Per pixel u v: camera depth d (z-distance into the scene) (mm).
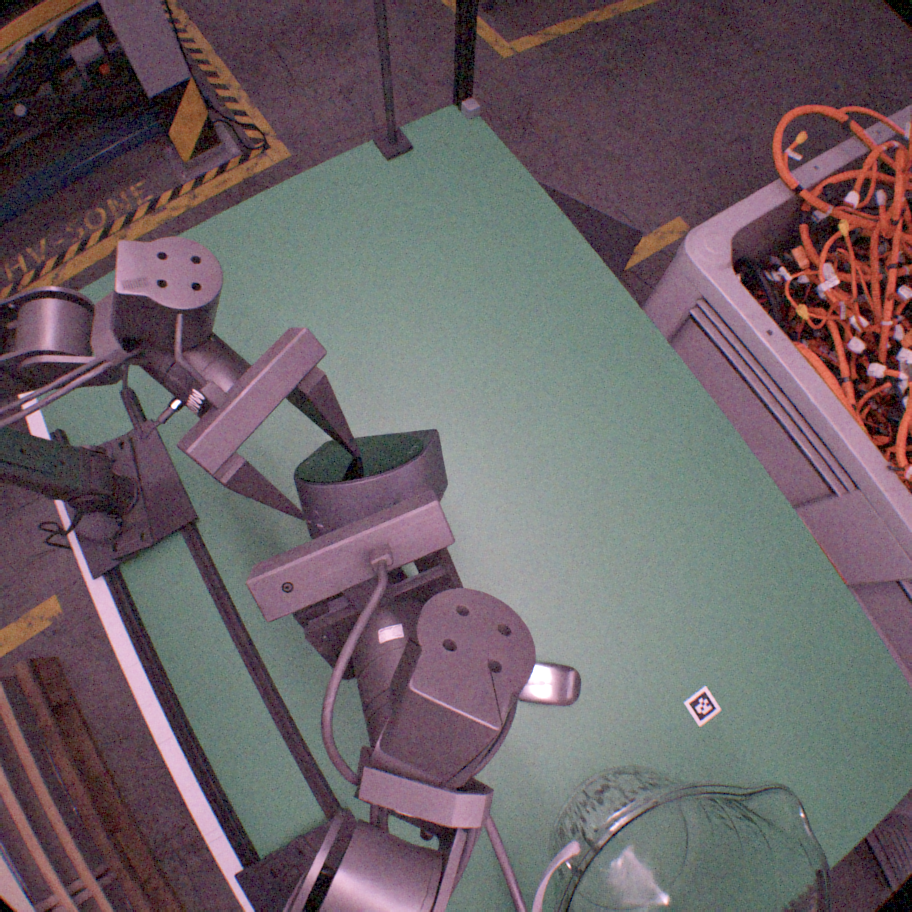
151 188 1936
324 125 2020
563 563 823
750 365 892
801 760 741
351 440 491
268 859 679
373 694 307
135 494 802
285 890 660
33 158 1994
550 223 996
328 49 2148
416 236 985
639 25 2224
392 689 271
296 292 950
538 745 750
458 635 251
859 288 1031
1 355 400
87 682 1453
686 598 809
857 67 2220
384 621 335
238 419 371
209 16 2228
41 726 1285
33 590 1522
